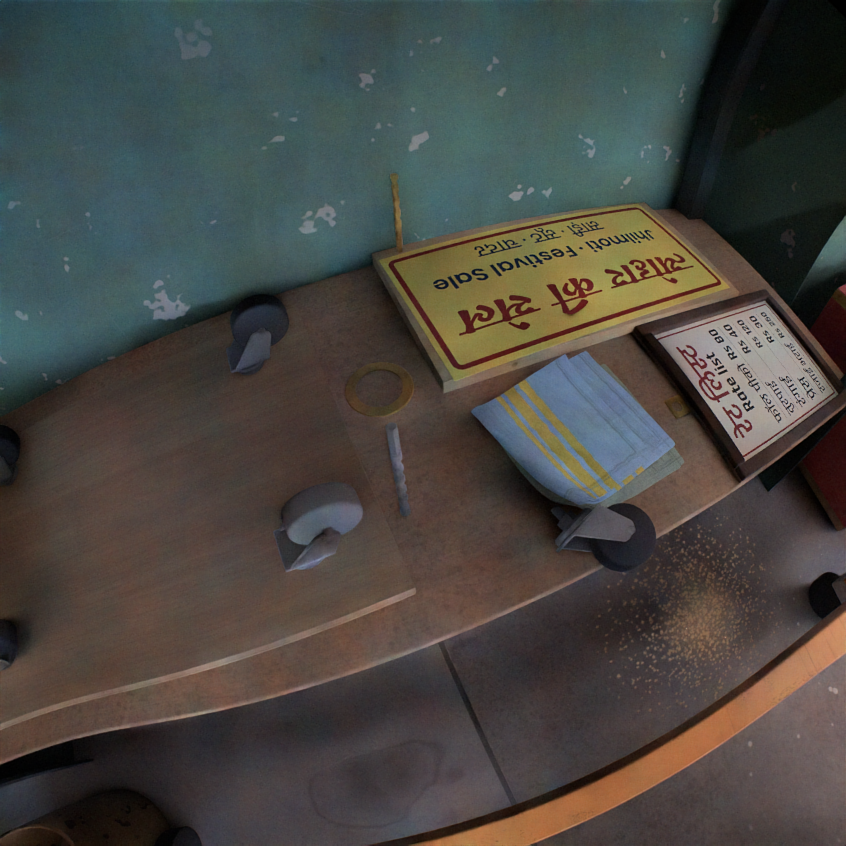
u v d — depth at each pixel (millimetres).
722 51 387
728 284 490
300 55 306
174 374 426
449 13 309
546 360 445
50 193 301
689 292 476
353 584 320
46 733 263
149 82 272
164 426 394
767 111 429
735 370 432
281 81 322
